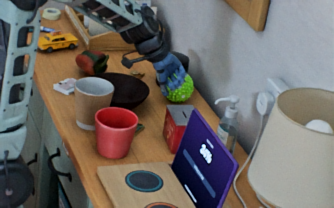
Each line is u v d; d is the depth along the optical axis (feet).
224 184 6.061
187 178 6.555
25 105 6.057
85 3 6.219
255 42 7.183
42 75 8.022
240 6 7.225
